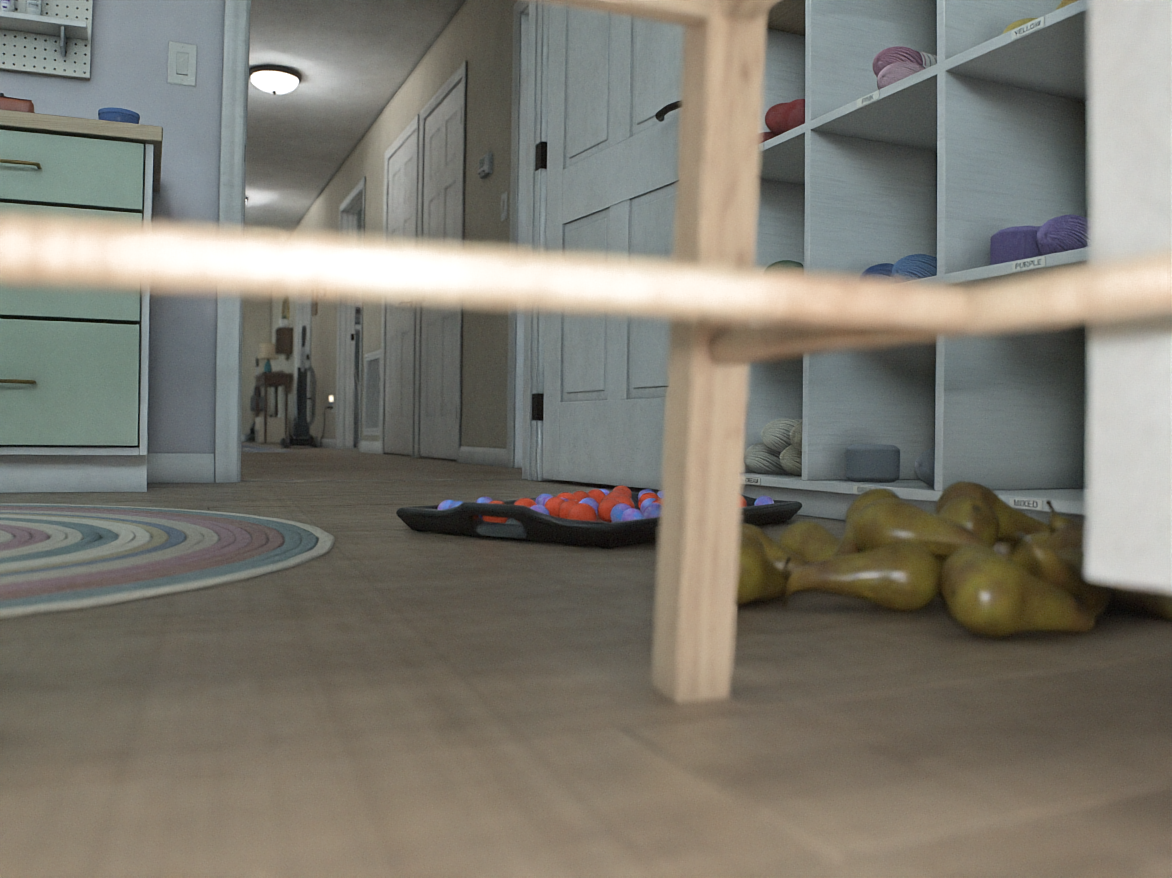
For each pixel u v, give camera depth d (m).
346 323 8.579
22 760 0.447
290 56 6.077
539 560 1.213
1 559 1.092
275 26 5.615
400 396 6.514
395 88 6.654
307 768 0.449
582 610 0.872
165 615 0.812
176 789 0.417
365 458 5.733
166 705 0.546
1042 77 1.603
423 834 0.377
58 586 0.914
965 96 1.606
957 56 1.562
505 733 0.509
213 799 0.407
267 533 1.451
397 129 6.690
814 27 1.921
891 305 0.352
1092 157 0.444
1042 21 1.406
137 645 0.697
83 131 2.248
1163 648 0.725
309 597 0.916
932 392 2.045
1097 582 0.808
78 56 2.705
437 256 0.298
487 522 1.471
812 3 1.919
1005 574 0.746
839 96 1.945
